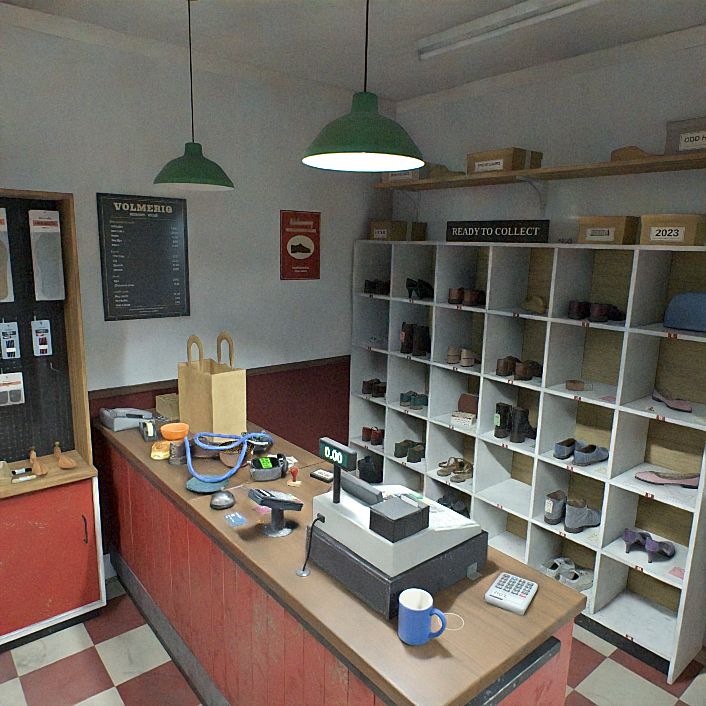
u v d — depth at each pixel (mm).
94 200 2636
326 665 1416
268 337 3389
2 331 2346
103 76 2571
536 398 3118
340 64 2919
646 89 2529
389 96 3525
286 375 3522
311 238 3462
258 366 3378
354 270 3675
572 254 2640
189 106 2847
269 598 1619
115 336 2804
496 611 1391
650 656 2460
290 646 1553
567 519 2678
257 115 3096
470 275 3317
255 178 3153
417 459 3503
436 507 1618
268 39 2585
